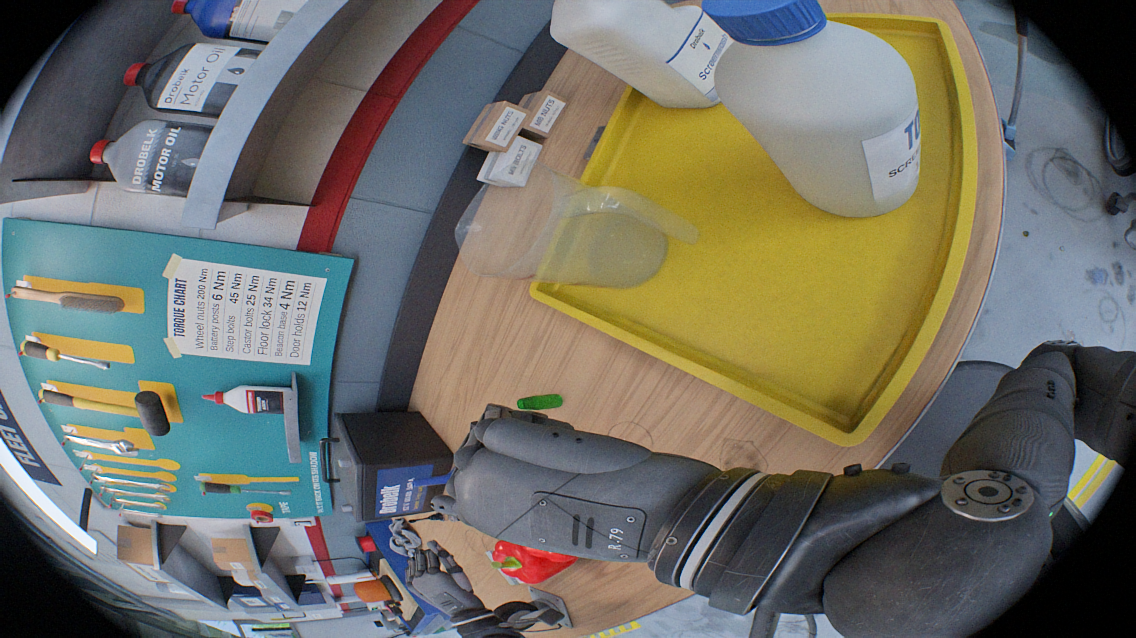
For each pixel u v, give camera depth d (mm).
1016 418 52
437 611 551
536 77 533
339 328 595
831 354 206
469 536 515
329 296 532
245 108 184
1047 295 340
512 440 125
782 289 241
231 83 205
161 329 358
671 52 215
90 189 199
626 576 279
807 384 214
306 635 764
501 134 466
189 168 239
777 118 117
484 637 218
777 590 51
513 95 534
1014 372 103
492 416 152
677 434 294
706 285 290
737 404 261
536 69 522
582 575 321
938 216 148
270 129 307
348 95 402
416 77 442
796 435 218
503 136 469
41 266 157
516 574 291
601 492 100
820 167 143
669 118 331
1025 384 71
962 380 422
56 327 200
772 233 250
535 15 457
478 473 122
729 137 279
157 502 371
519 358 473
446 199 580
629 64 243
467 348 574
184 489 428
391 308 641
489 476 119
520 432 127
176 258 342
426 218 598
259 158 335
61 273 194
